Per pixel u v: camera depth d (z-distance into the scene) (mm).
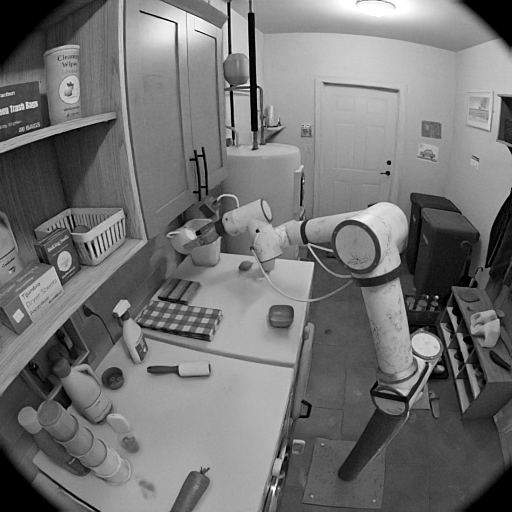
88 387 661
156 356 988
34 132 390
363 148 3313
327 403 1804
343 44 2615
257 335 1087
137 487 549
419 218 2721
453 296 2127
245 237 1911
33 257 689
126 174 698
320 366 2101
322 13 1889
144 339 977
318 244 3784
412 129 2925
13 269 523
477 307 1839
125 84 598
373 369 2025
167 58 740
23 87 343
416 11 1419
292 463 1428
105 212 767
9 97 320
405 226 606
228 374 927
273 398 840
